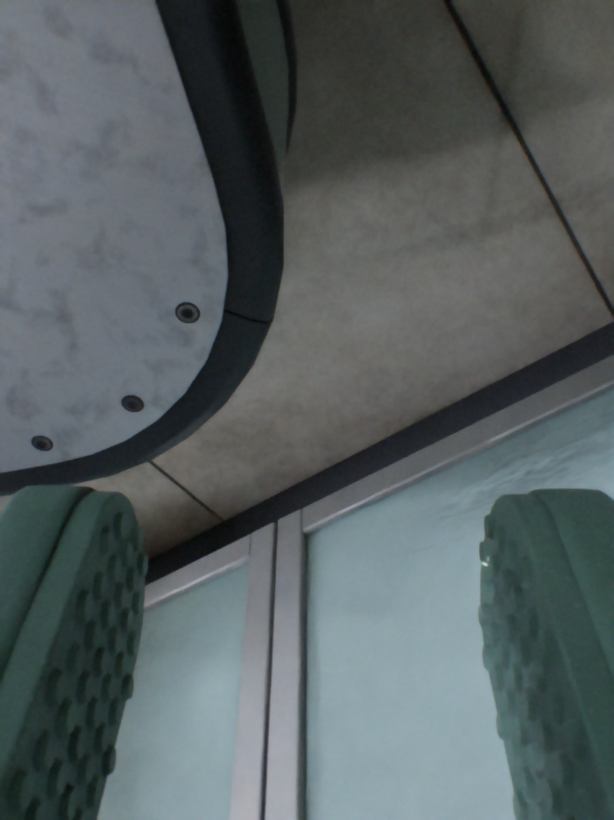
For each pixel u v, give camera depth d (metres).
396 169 0.475
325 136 0.461
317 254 0.516
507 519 0.075
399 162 0.472
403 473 0.513
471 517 0.456
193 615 0.569
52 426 0.279
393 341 0.566
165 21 0.187
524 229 0.502
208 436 0.634
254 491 0.680
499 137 0.461
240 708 0.467
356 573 0.487
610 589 0.062
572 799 0.055
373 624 0.450
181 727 0.498
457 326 0.556
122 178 0.214
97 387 0.267
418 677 0.406
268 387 0.597
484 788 0.345
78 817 0.063
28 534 0.068
